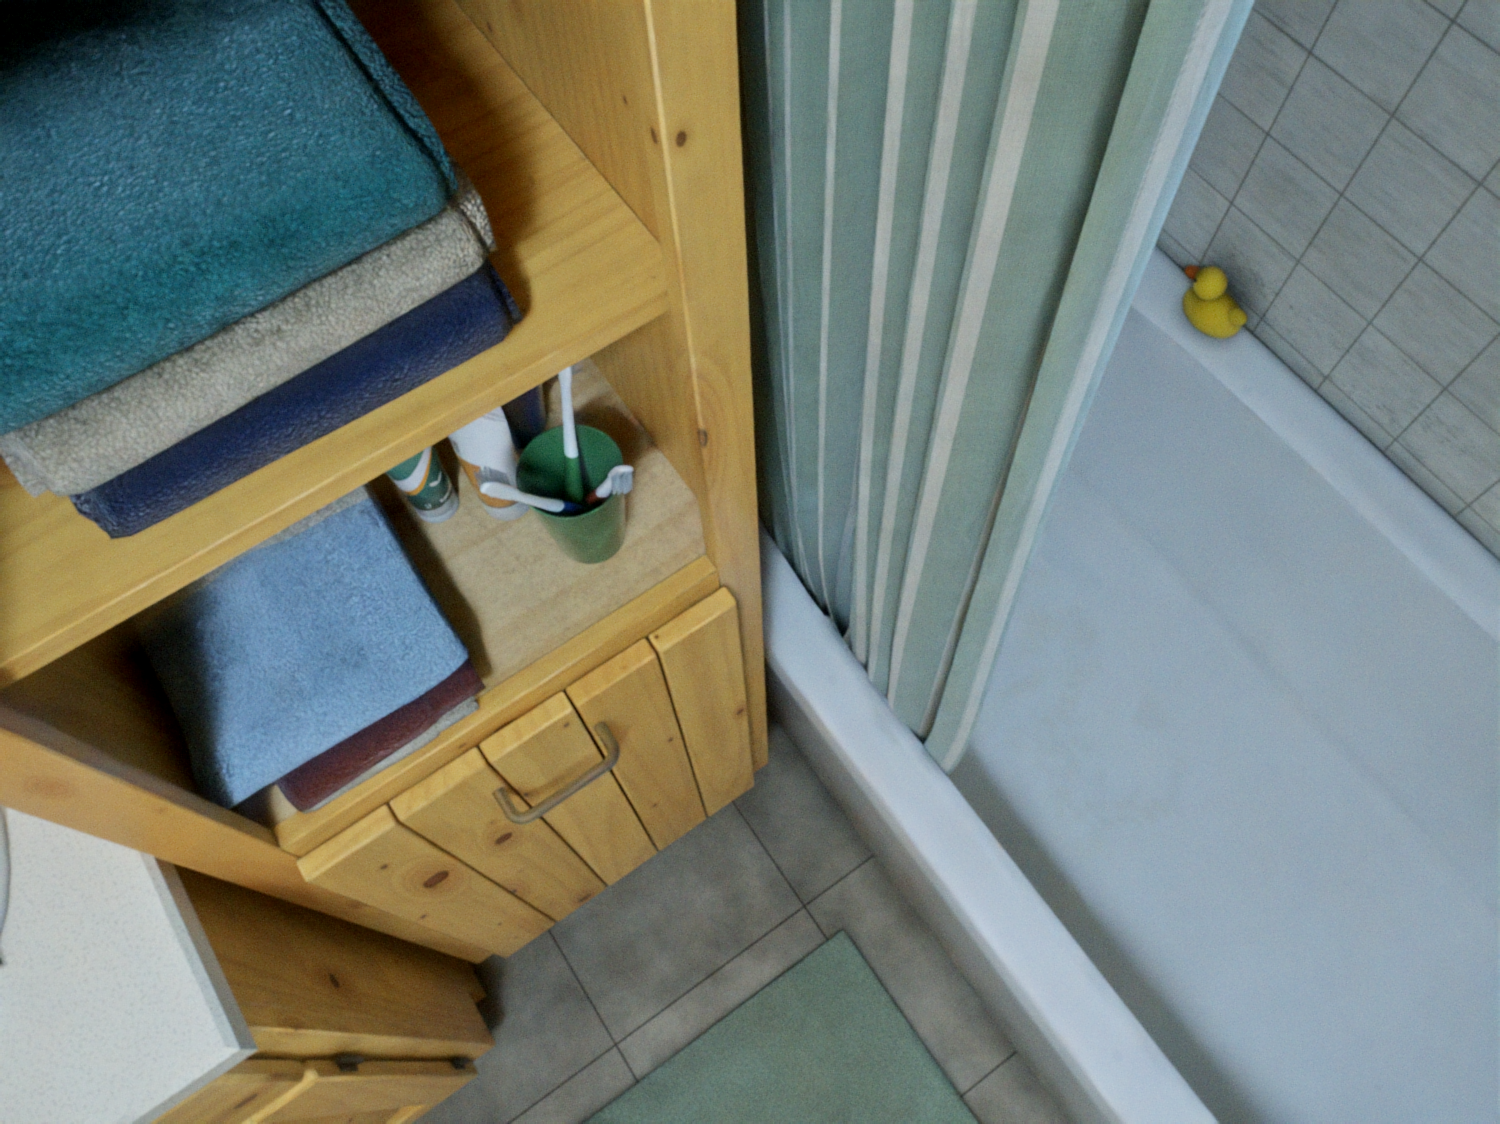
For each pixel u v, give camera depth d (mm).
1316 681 1501
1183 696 1552
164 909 694
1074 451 1674
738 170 509
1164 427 1514
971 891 1130
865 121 548
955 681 885
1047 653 1583
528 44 623
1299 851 1461
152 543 543
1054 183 448
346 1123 1097
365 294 491
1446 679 1322
